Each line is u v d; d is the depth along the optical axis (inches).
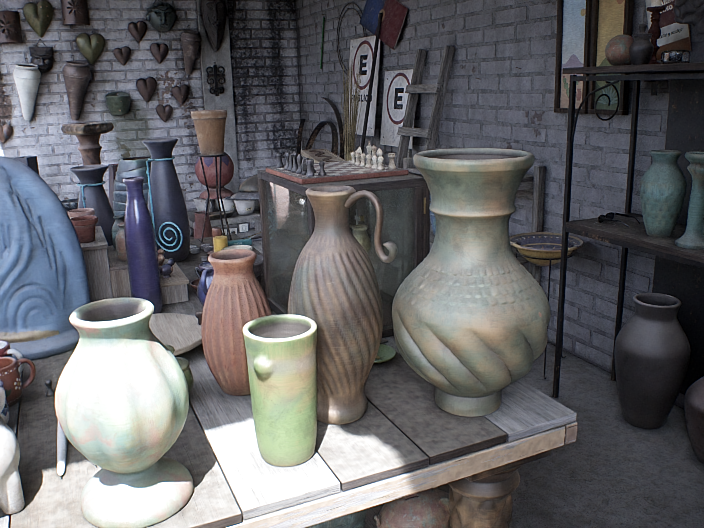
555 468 97.19
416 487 43.69
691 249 90.02
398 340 48.07
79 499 39.99
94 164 97.02
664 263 110.11
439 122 164.89
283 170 66.89
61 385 36.20
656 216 96.22
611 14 114.97
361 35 208.89
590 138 125.01
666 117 108.41
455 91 164.97
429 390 53.49
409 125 176.90
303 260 45.93
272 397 41.33
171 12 237.15
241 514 38.55
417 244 64.05
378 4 193.11
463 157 50.14
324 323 44.86
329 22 230.15
